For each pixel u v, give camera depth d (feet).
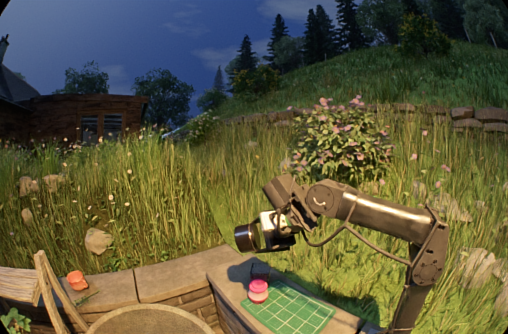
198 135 9.109
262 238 3.418
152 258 2.965
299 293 1.928
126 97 9.865
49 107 6.034
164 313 1.366
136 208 3.375
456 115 2.712
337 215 0.947
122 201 3.155
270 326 1.426
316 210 1.058
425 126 3.564
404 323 0.615
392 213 0.755
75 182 2.781
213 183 5.075
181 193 3.846
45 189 2.138
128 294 1.779
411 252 0.761
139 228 3.170
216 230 4.006
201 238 3.703
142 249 2.981
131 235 3.025
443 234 0.520
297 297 1.858
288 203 1.159
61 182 2.394
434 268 0.530
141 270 2.411
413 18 7.126
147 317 1.269
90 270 2.024
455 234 1.415
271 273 2.396
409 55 10.622
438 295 1.025
